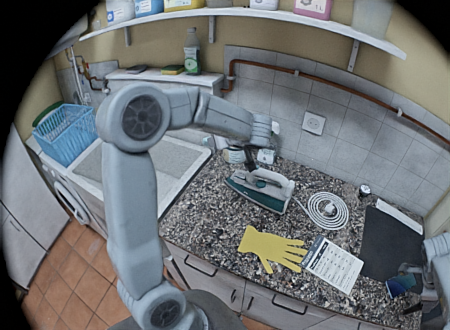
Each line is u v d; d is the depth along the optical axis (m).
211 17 0.641
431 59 0.428
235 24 0.661
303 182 0.986
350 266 0.747
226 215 0.859
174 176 1.321
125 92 0.215
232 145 0.543
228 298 1.153
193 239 0.789
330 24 0.376
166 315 0.353
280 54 0.697
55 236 1.542
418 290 0.675
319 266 0.747
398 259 0.764
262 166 1.029
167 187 1.277
